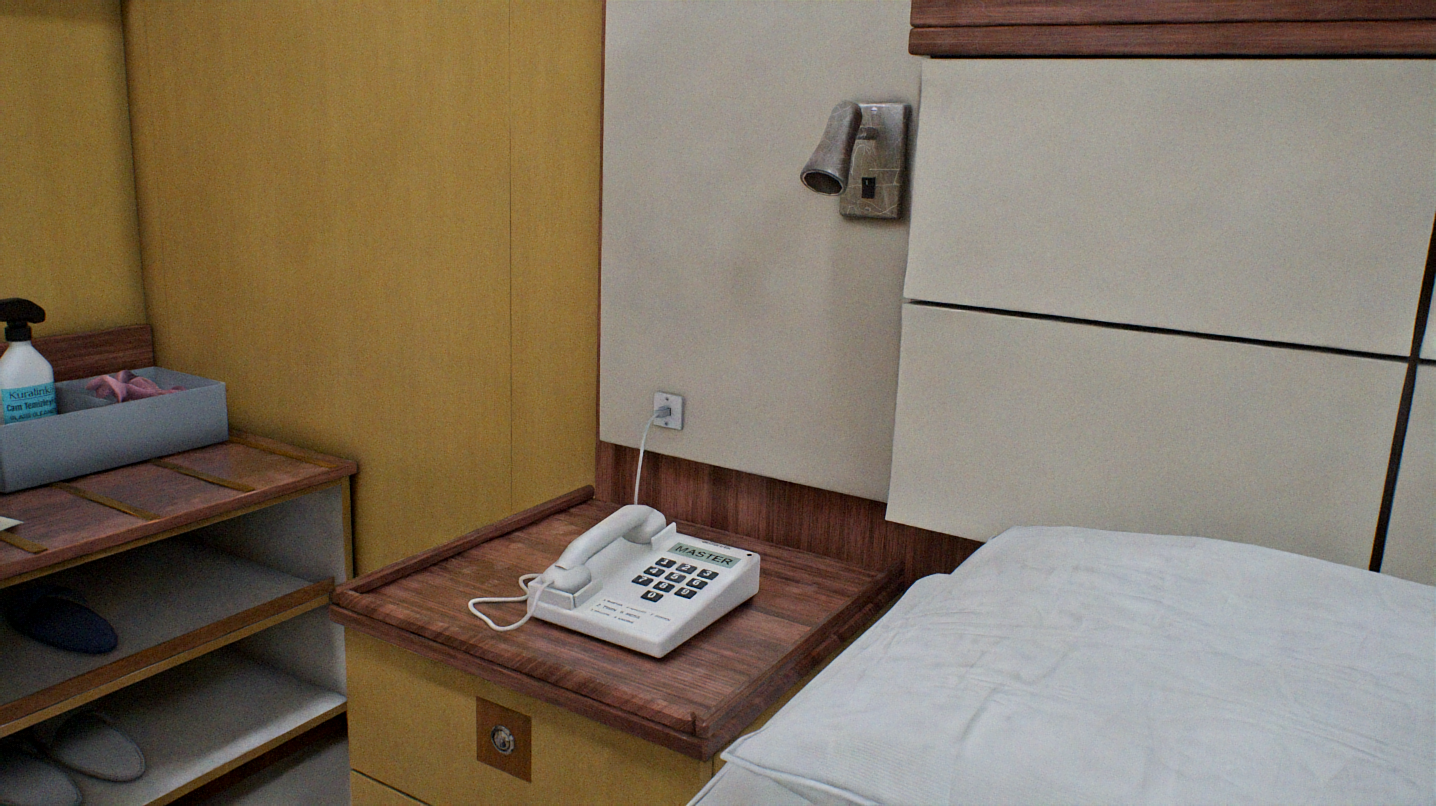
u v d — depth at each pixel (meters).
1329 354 0.891
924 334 1.072
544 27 1.450
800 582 1.224
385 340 1.714
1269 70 0.877
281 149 1.762
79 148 1.891
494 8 1.488
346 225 1.714
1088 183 0.964
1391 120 0.844
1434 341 0.853
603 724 0.955
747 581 1.151
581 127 1.447
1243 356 0.924
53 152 1.855
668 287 1.355
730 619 1.124
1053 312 1.000
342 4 1.635
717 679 1.000
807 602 1.172
